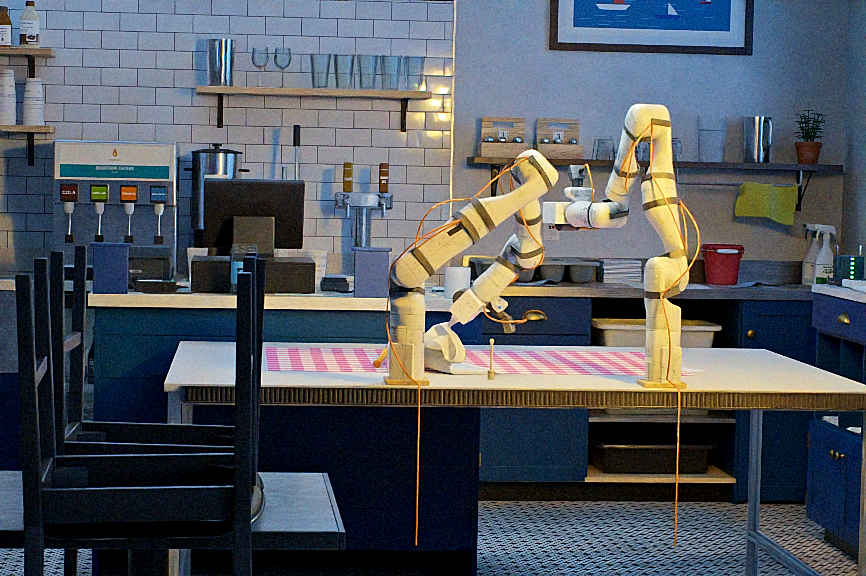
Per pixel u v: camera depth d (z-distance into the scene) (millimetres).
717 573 7223
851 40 9182
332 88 9041
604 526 8135
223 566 7164
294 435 6835
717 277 9037
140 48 8952
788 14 9213
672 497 8781
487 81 9103
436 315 6857
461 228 5454
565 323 8613
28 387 3407
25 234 8953
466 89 9096
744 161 9078
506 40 9100
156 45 8958
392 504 6880
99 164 8490
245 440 3460
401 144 9084
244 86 9004
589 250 9191
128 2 8936
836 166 8998
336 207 8836
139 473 3838
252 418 3850
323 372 5760
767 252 9268
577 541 7792
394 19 9048
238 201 7069
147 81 8963
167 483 3844
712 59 9192
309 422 6838
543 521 8222
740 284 9095
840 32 9240
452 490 6896
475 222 5456
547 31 9115
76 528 3491
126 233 8595
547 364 6130
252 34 8996
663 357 5519
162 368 6781
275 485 4115
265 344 6624
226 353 6279
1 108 8743
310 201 9061
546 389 5463
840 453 7505
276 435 6830
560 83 9134
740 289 8696
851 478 7395
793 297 8692
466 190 9123
